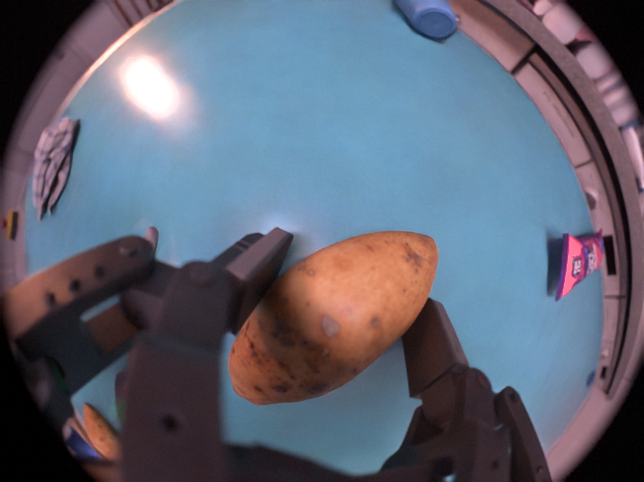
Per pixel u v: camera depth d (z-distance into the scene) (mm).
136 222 105
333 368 59
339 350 59
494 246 116
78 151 107
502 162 123
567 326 114
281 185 113
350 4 139
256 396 64
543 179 126
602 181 128
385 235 78
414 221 114
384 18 137
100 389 84
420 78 127
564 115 147
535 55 118
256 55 123
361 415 102
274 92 119
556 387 107
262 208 111
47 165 74
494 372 107
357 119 119
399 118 121
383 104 121
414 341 73
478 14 138
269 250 60
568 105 126
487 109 129
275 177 113
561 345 112
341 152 116
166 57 122
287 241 73
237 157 113
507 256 116
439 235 114
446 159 120
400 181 116
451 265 113
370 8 140
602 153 107
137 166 109
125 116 113
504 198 120
